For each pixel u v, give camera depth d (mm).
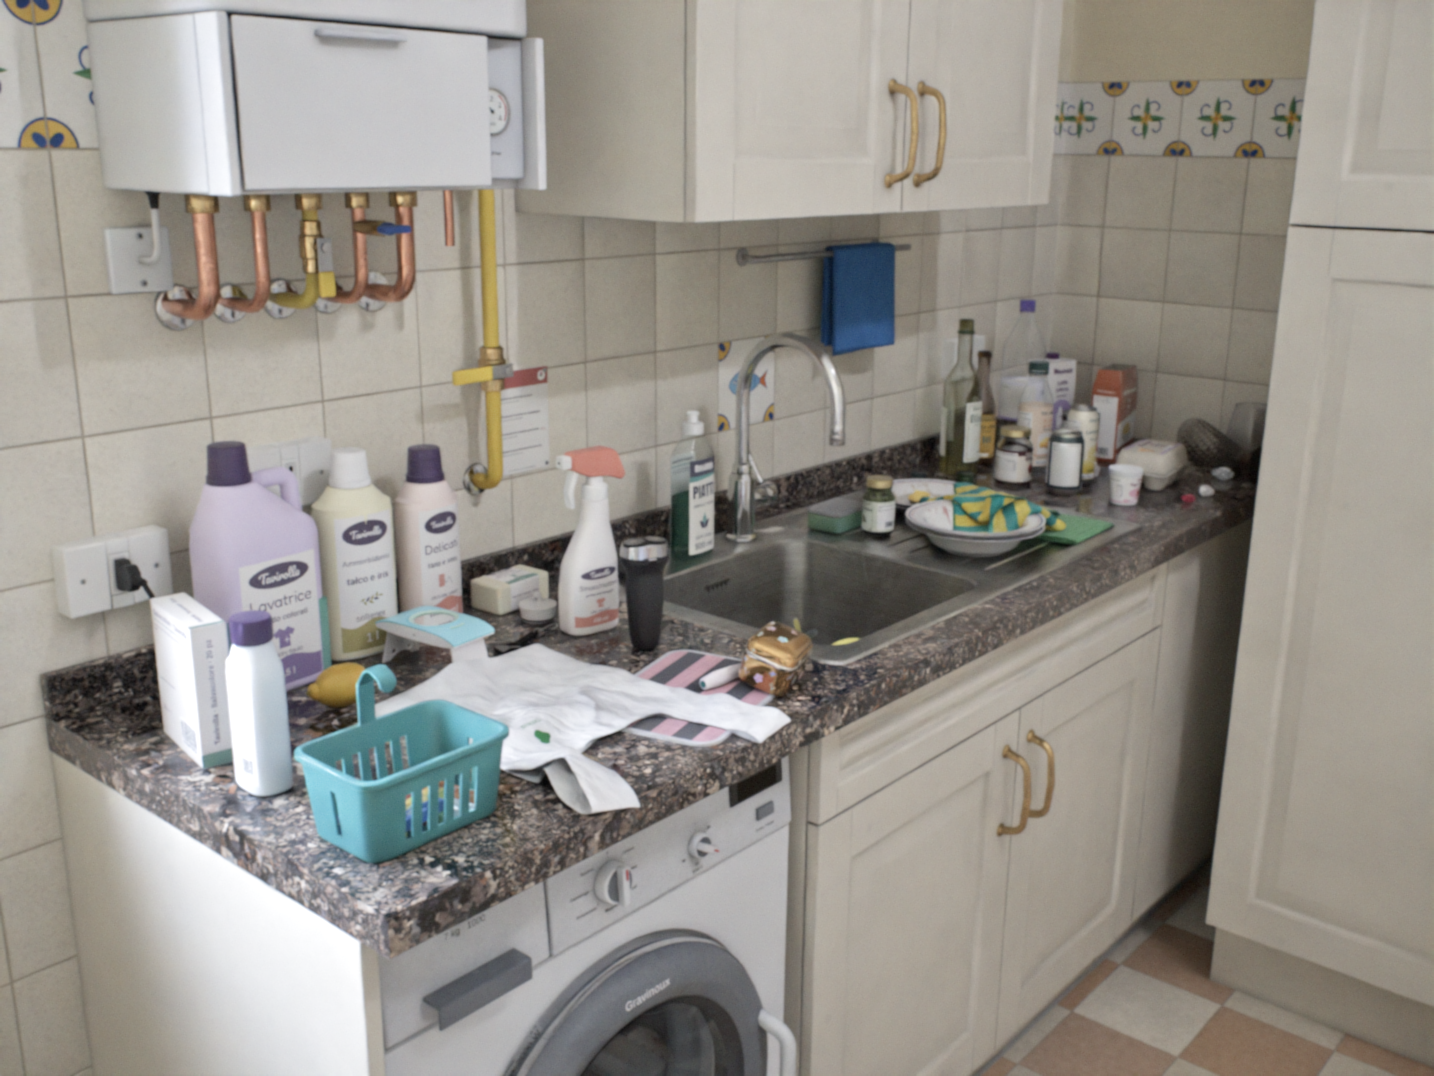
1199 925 2810
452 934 1289
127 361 1519
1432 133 2039
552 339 1989
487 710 1537
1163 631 2434
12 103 1380
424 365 1825
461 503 1917
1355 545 2228
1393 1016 2408
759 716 1509
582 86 1764
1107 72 2932
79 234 1454
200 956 1384
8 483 1446
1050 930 2300
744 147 1741
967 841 2006
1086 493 2560
